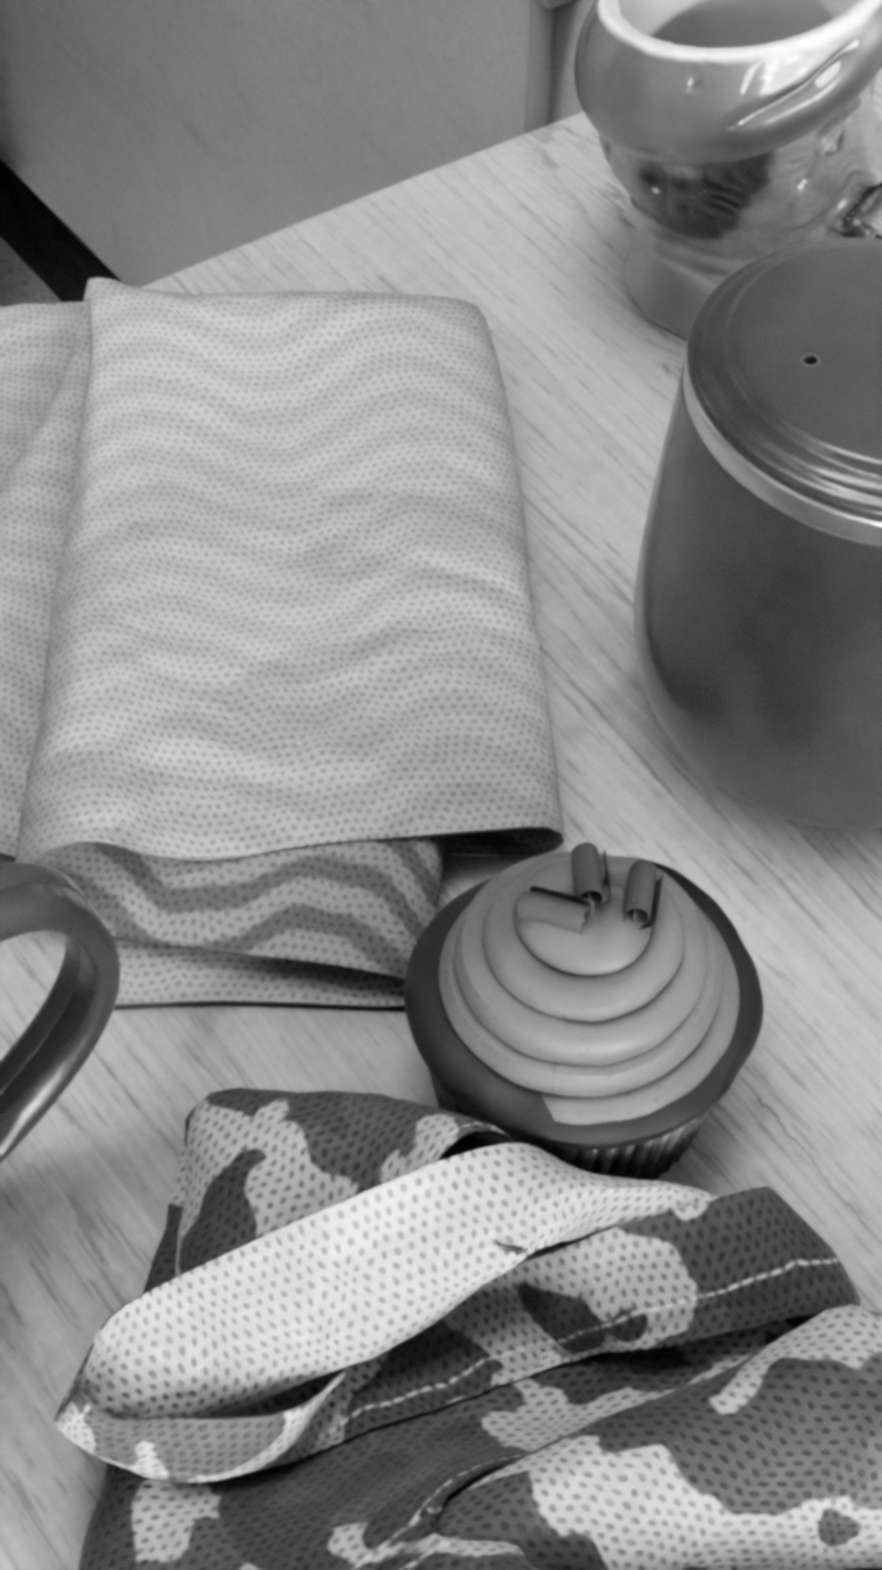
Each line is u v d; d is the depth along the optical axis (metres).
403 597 0.483
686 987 0.380
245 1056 0.431
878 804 0.444
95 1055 0.431
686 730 0.454
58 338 0.559
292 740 0.458
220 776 0.453
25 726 0.470
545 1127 0.379
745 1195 0.384
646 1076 0.379
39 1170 0.414
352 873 0.440
